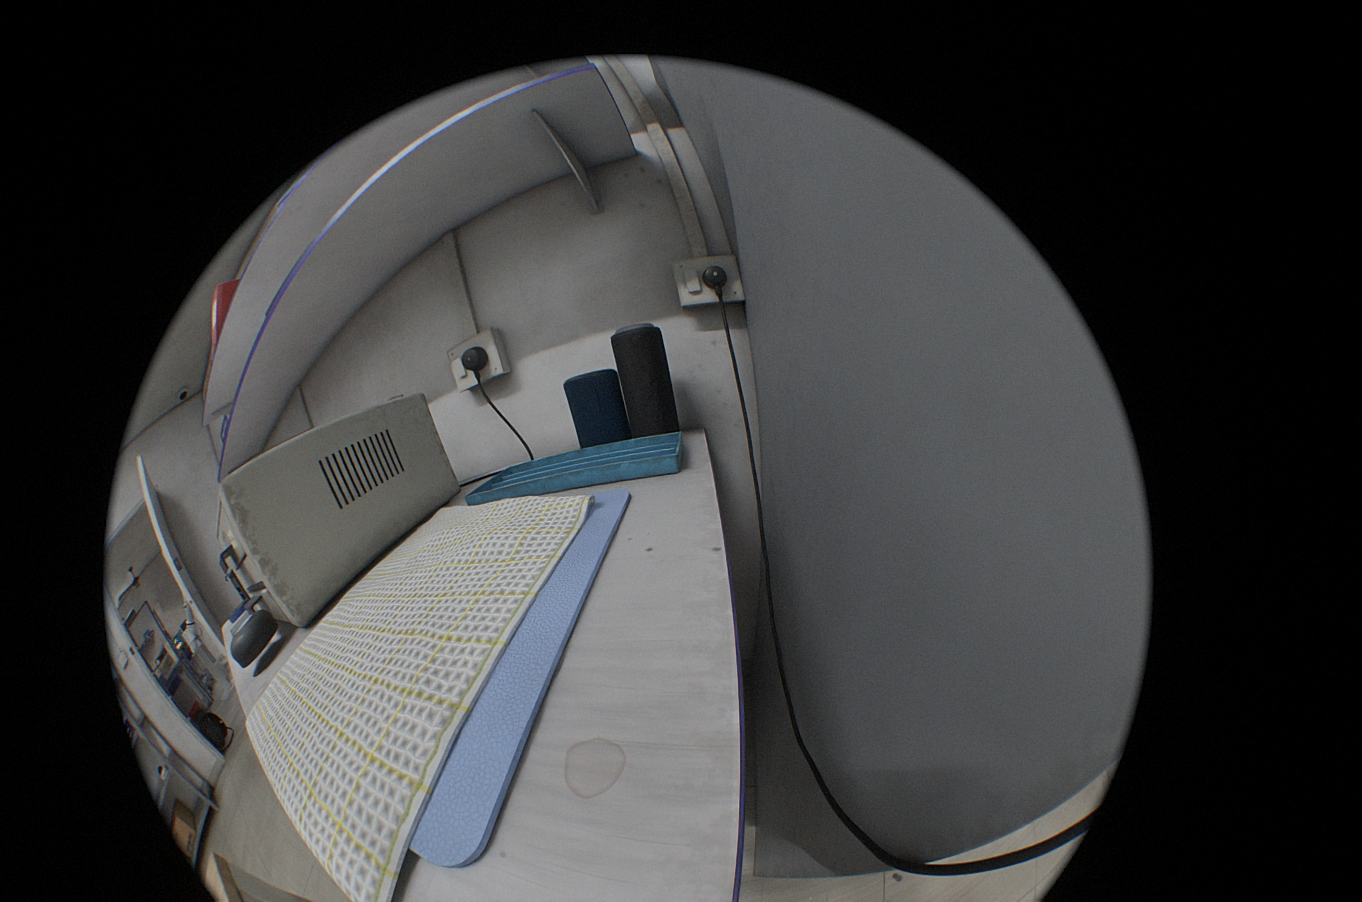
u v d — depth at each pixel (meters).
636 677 0.119
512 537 0.231
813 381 0.204
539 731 0.106
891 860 0.073
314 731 0.105
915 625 0.114
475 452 0.617
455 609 0.176
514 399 0.531
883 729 0.134
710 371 0.445
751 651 0.844
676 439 0.403
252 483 0.149
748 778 0.659
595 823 0.075
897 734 0.117
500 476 0.452
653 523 0.226
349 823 0.065
